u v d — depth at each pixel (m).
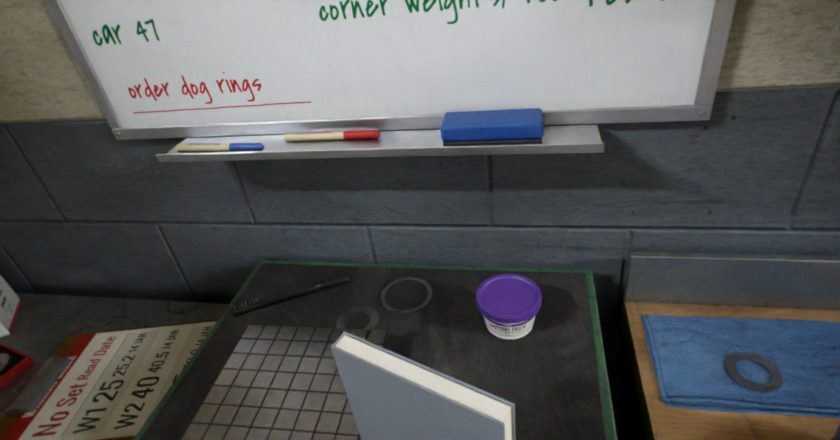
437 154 0.598
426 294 0.729
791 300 0.690
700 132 0.612
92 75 0.710
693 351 0.650
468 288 0.730
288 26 0.619
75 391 0.769
